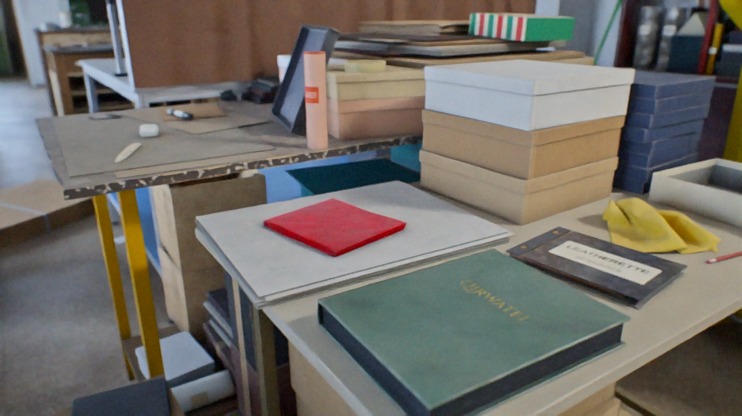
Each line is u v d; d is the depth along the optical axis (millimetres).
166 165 1062
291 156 1144
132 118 1530
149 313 1196
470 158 1110
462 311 663
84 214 3190
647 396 1700
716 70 2435
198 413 1405
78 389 1743
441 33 1680
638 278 795
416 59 1410
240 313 1182
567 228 1019
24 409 1656
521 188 1007
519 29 1497
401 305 677
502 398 568
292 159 1147
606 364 628
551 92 973
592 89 1041
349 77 1228
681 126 1210
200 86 1894
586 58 1613
